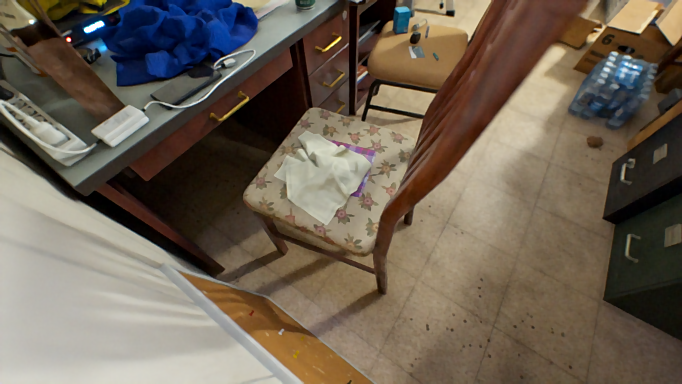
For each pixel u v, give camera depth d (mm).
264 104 1205
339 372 681
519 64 222
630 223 1083
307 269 1102
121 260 380
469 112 276
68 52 464
